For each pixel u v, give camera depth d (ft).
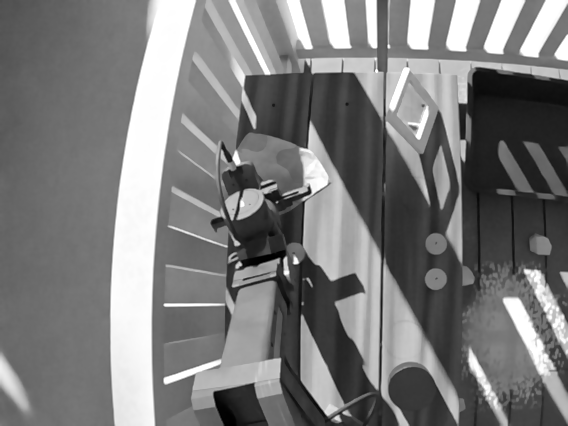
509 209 5.048
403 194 2.640
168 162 2.016
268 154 2.635
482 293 4.881
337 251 2.584
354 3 4.001
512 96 5.174
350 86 2.764
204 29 2.489
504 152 5.106
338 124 2.719
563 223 5.015
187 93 2.354
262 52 4.012
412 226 2.607
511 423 4.615
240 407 1.198
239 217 1.829
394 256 2.577
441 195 2.637
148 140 1.985
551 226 5.010
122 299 1.851
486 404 4.663
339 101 2.746
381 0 3.285
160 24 2.107
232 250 2.588
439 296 2.535
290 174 2.660
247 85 2.775
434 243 2.551
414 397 2.252
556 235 4.991
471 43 4.663
